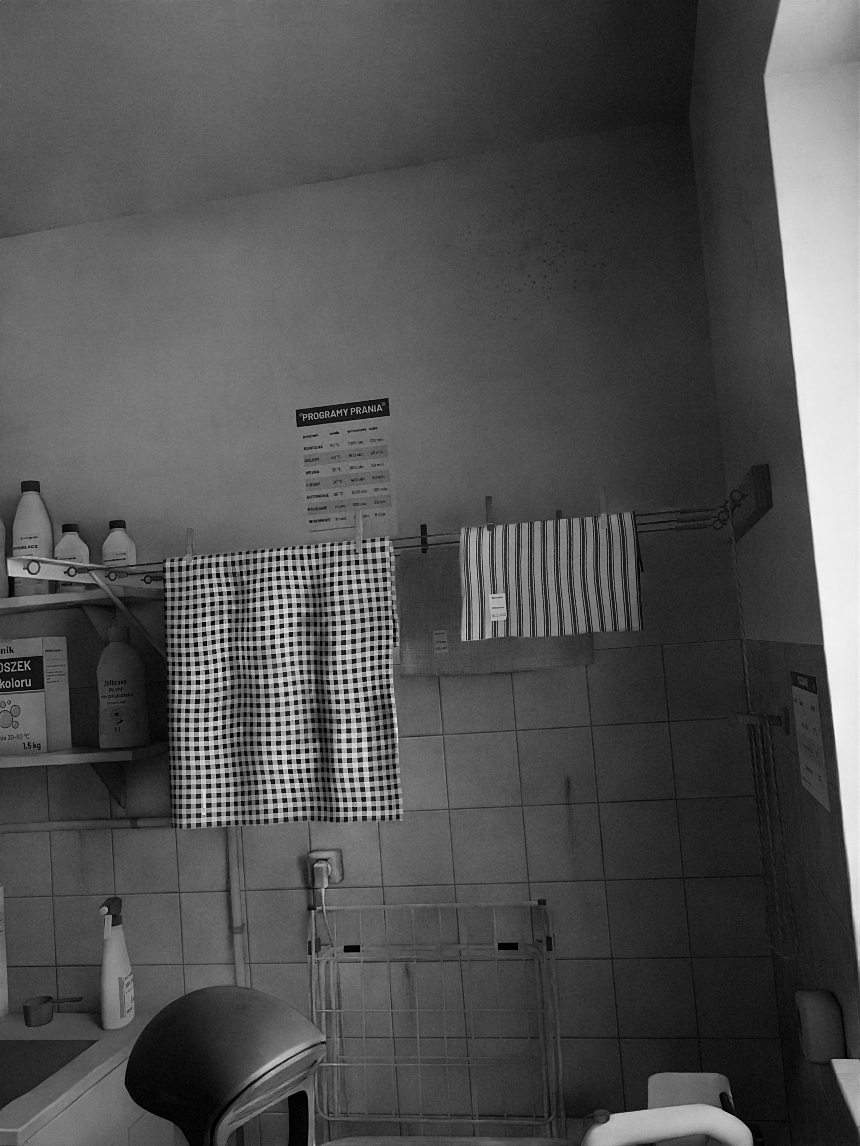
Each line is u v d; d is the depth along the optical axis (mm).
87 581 1879
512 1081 2061
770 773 1715
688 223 2089
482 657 1903
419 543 2167
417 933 2119
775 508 1347
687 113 2088
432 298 2193
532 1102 1964
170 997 2223
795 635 1272
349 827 2162
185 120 1966
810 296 1096
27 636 2347
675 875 2019
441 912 2111
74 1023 2100
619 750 2056
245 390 2271
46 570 1753
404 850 2135
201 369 2296
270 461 2248
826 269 1095
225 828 2220
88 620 2317
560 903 2062
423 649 1927
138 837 2261
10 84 1803
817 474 1084
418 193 2214
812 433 1088
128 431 2325
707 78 1685
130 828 2266
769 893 1931
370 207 2235
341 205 2249
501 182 2177
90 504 2334
